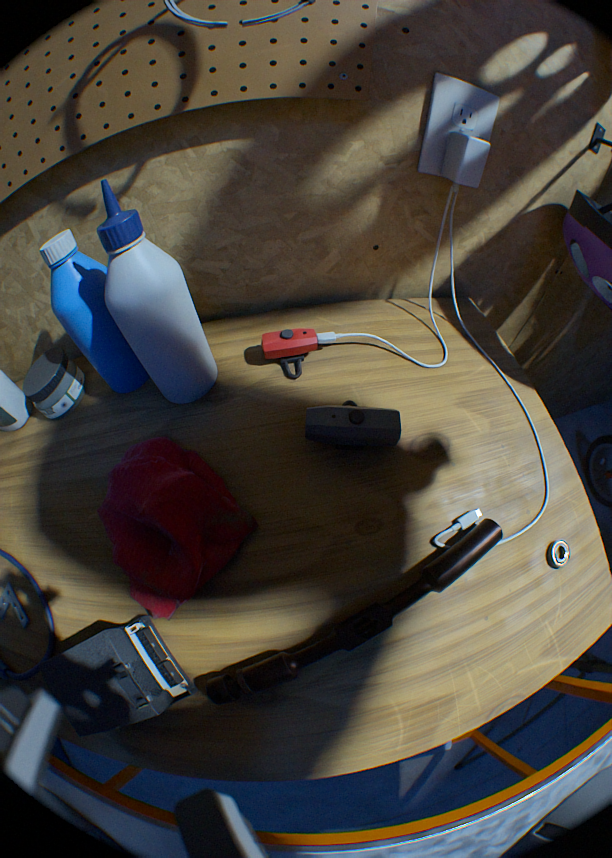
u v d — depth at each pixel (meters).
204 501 0.206
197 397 0.292
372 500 0.251
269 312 0.372
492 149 0.203
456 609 0.200
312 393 0.306
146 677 0.138
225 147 0.182
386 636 0.190
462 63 0.105
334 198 0.260
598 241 0.197
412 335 0.361
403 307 0.391
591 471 1.112
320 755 0.127
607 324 0.581
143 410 0.287
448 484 0.260
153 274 0.172
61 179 0.131
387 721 0.147
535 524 0.238
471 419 0.299
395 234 0.314
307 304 0.392
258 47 0.085
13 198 0.108
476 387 0.323
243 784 0.436
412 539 0.234
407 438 0.284
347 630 0.177
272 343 0.299
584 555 0.215
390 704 0.156
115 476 0.198
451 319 0.386
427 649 0.183
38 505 0.215
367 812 0.352
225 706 0.149
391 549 0.229
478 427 0.294
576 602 0.189
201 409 0.291
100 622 0.169
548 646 0.169
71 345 0.315
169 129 0.145
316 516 0.242
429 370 0.331
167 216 0.227
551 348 0.642
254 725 0.141
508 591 0.205
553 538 0.229
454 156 0.199
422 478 0.263
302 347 0.308
